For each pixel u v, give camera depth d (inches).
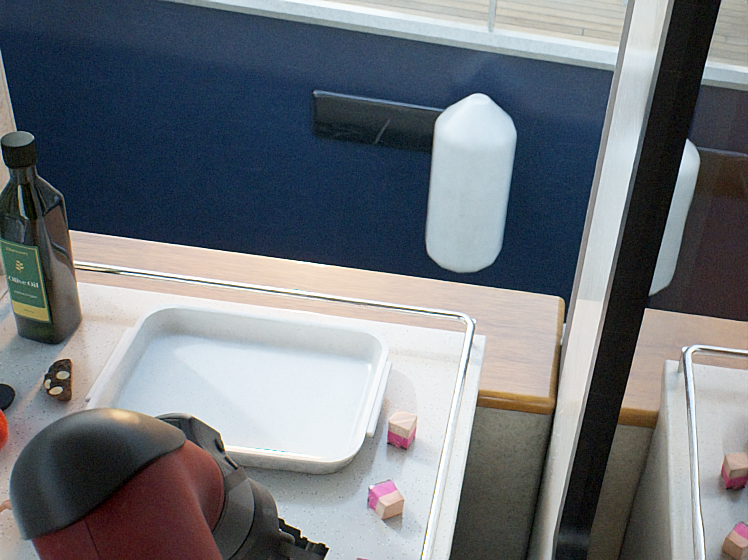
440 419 50.85
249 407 49.25
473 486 63.18
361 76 123.97
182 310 52.02
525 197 133.51
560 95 124.78
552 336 62.67
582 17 130.32
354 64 123.07
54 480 23.58
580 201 133.71
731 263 53.21
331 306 61.69
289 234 139.27
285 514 45.07
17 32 122.24
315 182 133.04
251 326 52.44
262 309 55.05
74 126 129.41
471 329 53.53
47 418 47.15
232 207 136.21
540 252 139.16
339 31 120.64
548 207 134.35
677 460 54.27
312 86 124.96
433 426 50.42
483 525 65.23
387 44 121.43
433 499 44.63
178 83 125.27
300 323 52.47
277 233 139.27
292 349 52.71
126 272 52.95
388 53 122.10
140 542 23.21
